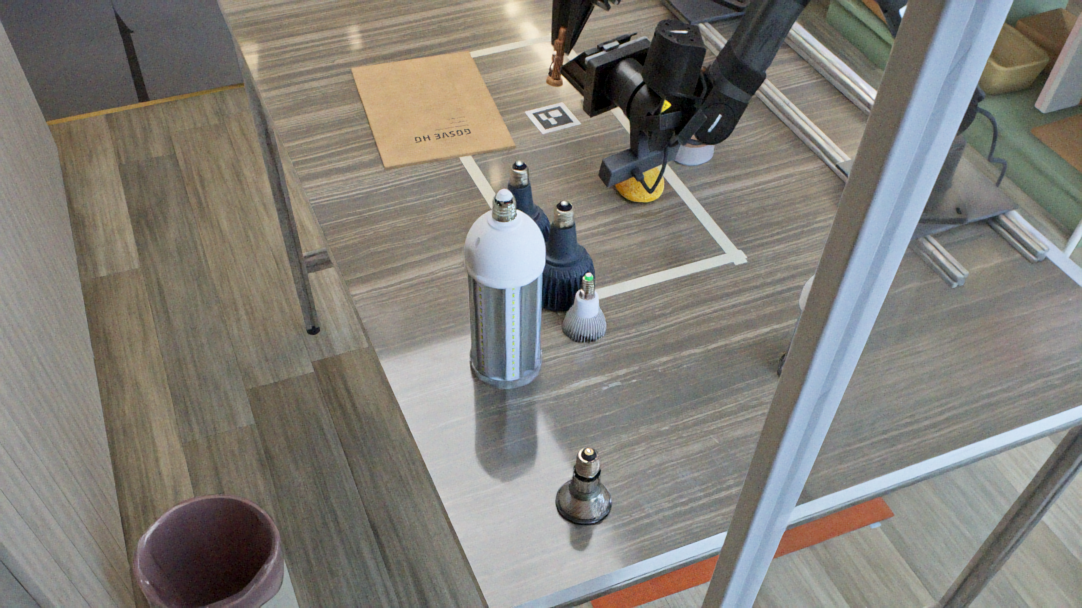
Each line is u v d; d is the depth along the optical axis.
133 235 2.522
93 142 2.778
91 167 2.705
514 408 1.061
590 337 1.121
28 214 1.911
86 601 1.419
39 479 1.370
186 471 2.043
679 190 1.300
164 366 2.233
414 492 2.009
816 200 1.287
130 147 2.763
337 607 1.842
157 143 2.775
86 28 3.174
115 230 2.535
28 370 1.508
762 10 1.042
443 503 0.982
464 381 1.086
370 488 2.015
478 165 1.336
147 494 2.007
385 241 1.236
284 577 1.620
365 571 1.891
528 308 1.007
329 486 2.019
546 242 1.136
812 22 3.194
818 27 3.174
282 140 1.373
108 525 1.735
